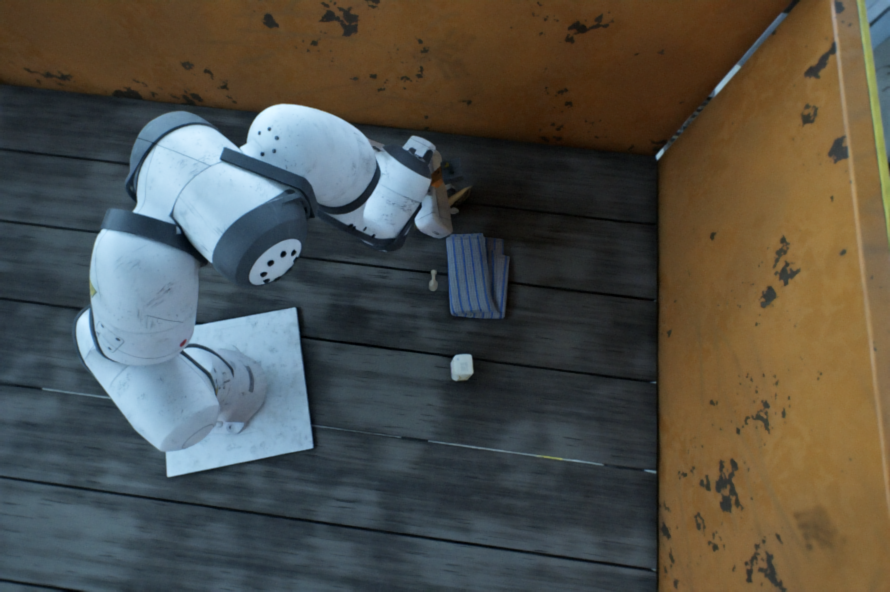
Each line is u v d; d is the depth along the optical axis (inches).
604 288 42.54
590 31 33.13
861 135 24.06
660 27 32.10
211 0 34.79
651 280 42.71
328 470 38.78
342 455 39.07
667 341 39.87
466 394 40.27
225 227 18.50
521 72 37.70
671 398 38.12
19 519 37.99
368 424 39.70
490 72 38.14
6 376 40.88
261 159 20.32
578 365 40.83
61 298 42.60
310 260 43.38
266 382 40.15
